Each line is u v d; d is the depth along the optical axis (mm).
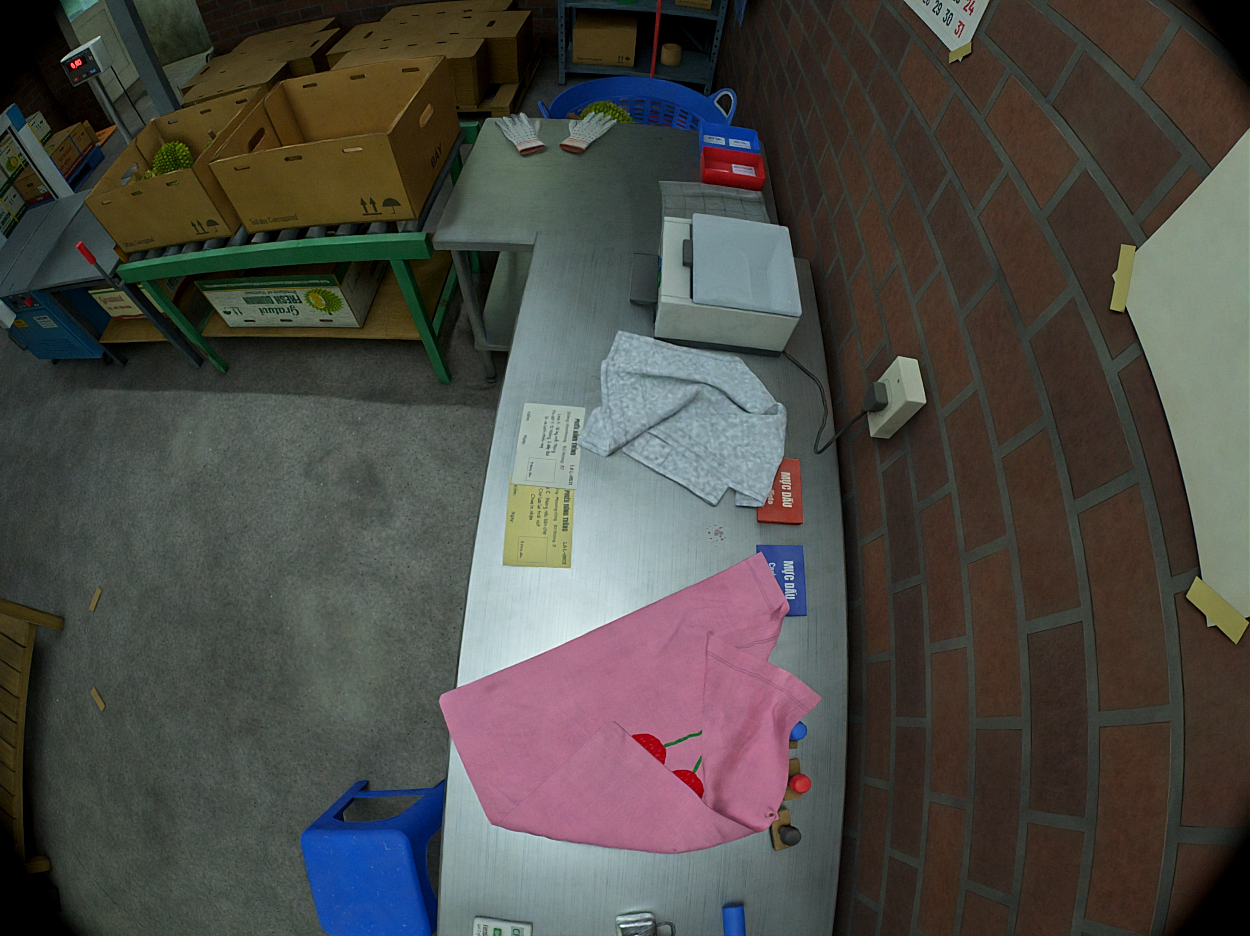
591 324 983
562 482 852
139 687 1275
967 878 389
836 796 674
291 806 1213
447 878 594
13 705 966
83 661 1263
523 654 742
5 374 1715
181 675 1323
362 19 2524
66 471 1551
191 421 1697
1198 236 225
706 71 2685
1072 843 277
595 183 1293
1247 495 195
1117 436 330
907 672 626
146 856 1021
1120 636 299
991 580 489
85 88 2304
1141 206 280
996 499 498
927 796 511
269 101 1117
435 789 1187
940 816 474
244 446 1675
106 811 1051
